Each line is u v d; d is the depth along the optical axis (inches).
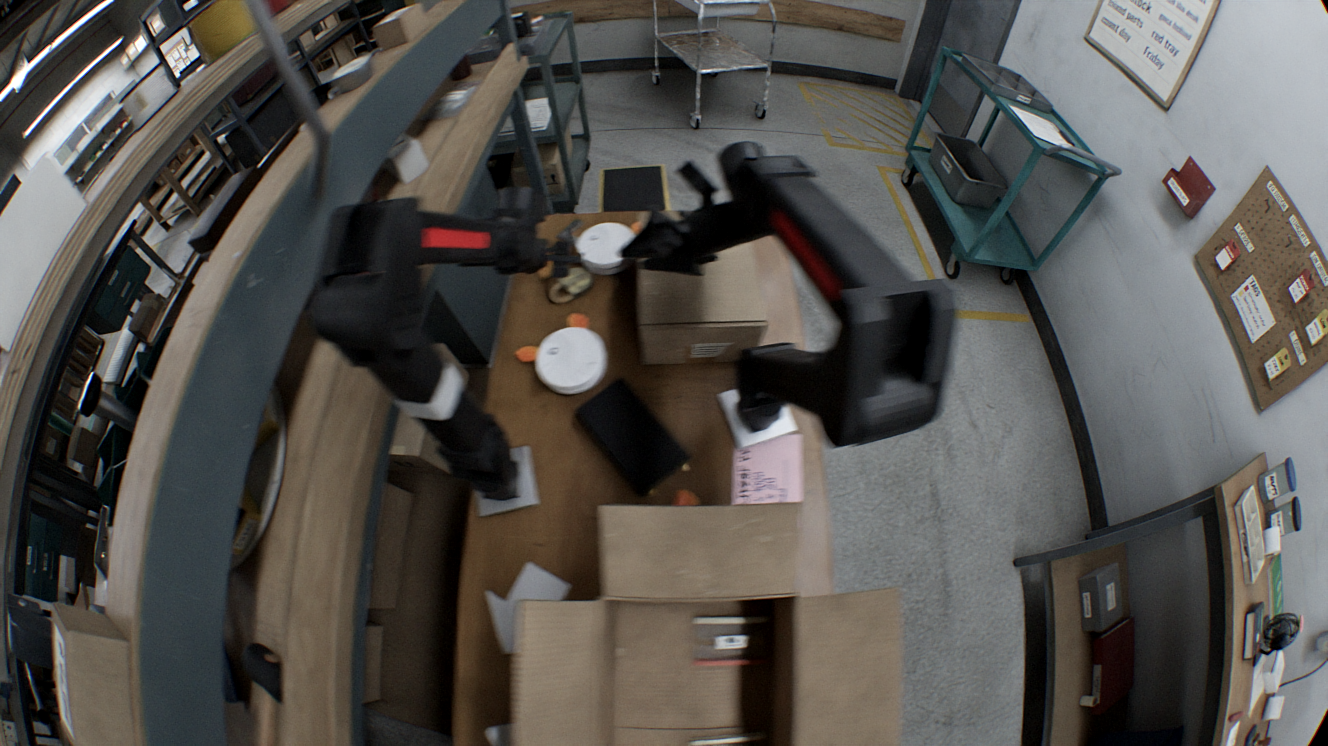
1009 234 61.22
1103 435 42.38
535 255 23.78
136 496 6.73
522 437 25.36
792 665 15.16
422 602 39.46
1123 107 29.48
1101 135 36.10
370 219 11.65
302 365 21.27
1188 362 25.57
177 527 7.75
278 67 8.96
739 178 16.22
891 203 75.48
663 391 26.42
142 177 7.81
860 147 84.97
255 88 78.29
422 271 12.30
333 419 16.86
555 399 26.48
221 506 9.98
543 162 63.46
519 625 12.86
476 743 16.49
